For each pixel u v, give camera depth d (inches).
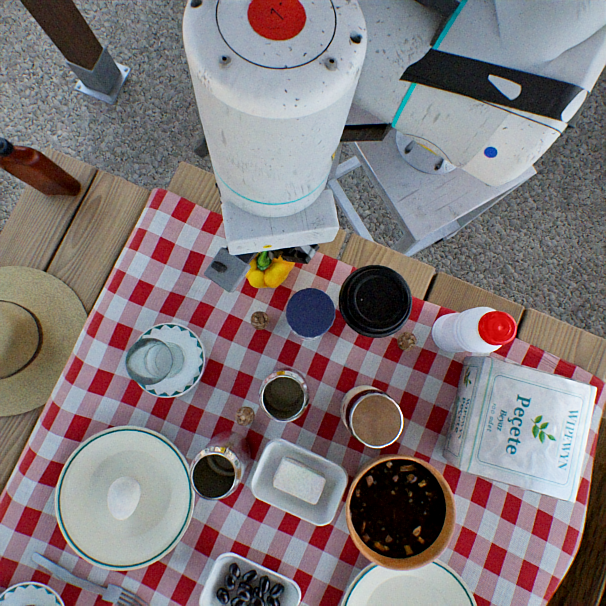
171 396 24.66
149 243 26.05
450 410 25.29
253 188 11.80
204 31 8.31
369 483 23.31
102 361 25.17
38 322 36.75
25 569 24.07
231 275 17.55
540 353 25.67
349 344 25.75
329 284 26.16
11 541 24.07
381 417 20.88
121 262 26.50
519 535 24.33
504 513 24.57
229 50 8.24
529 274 56.32
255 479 23.98
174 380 25.06
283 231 13.62
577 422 22.07
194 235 26.41
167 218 26.23
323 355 25.67
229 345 25.73
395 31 9.97
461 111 10.33
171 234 26.20
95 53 53.64
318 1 8.60
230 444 21.77
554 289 56.08
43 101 59.08
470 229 57.03
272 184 11.40
